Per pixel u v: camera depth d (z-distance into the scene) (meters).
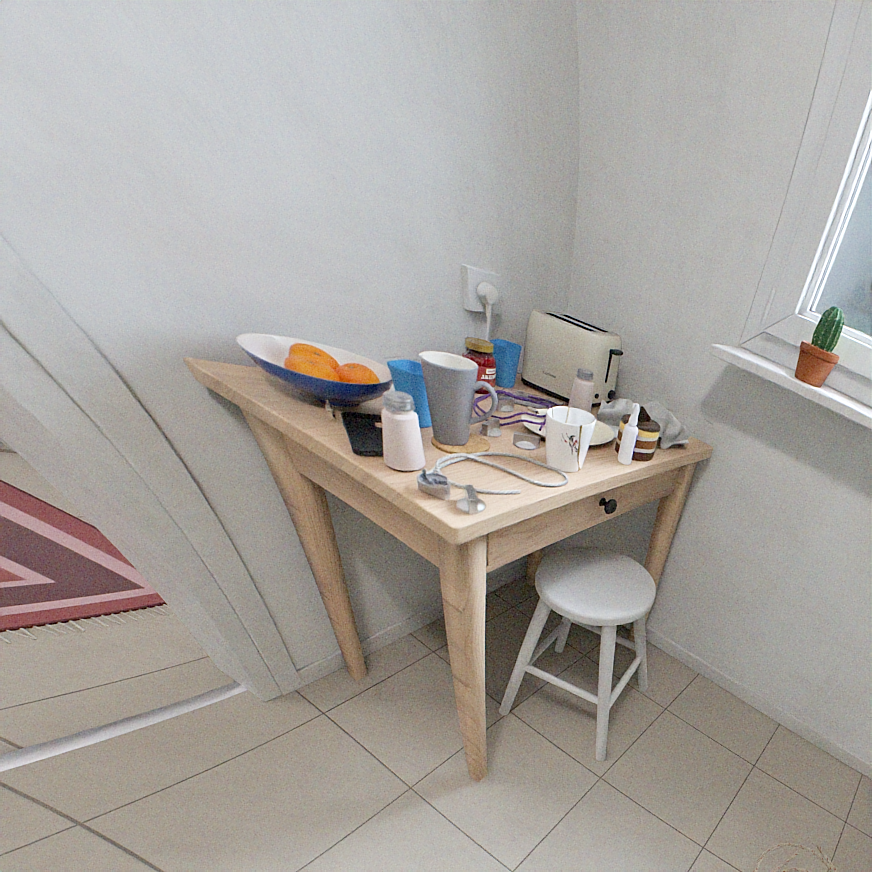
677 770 1.334
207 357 0.702
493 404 0.740
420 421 0.760
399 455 0.635
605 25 0.885
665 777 1.303
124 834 0.806
